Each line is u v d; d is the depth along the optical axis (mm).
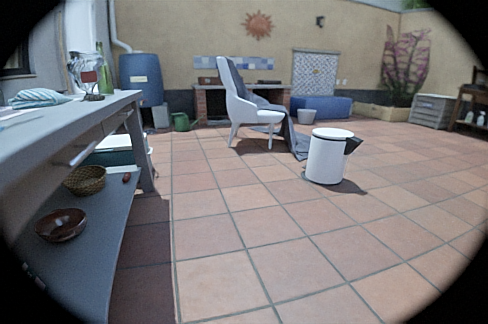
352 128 3285
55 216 764
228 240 1007
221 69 1992
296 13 3522
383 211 1216
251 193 1422
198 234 1044
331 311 655
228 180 1599
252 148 2323
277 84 3727
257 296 724
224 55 3547
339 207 1267
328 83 4258
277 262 879
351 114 4586
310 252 930
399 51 4287
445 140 2724
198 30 3270
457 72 3269
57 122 331
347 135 1386
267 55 3730
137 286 745
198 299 708
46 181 339
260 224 1121
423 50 3443
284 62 3863
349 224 1113
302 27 3659
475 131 3176
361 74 4388
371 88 4607
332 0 3557
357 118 4132
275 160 1990
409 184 1530
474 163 1916
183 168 1806
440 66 3545
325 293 727
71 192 973
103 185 1076
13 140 231
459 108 3308
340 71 4232
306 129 3187
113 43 3028
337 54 4035
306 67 3992
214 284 772
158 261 872
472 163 1917
